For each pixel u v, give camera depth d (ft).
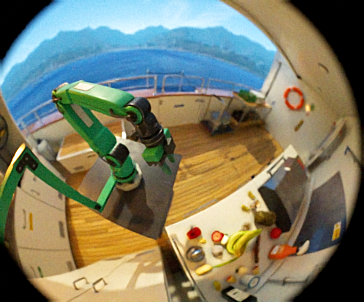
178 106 6.449
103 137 1.235
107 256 2.681
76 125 0.968
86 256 2.389
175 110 6.615
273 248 1.055
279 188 1.591
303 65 1.792
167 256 3.093
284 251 0.746
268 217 1.334
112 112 0.736
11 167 0.184
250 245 1.245
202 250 1.141
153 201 1.794
